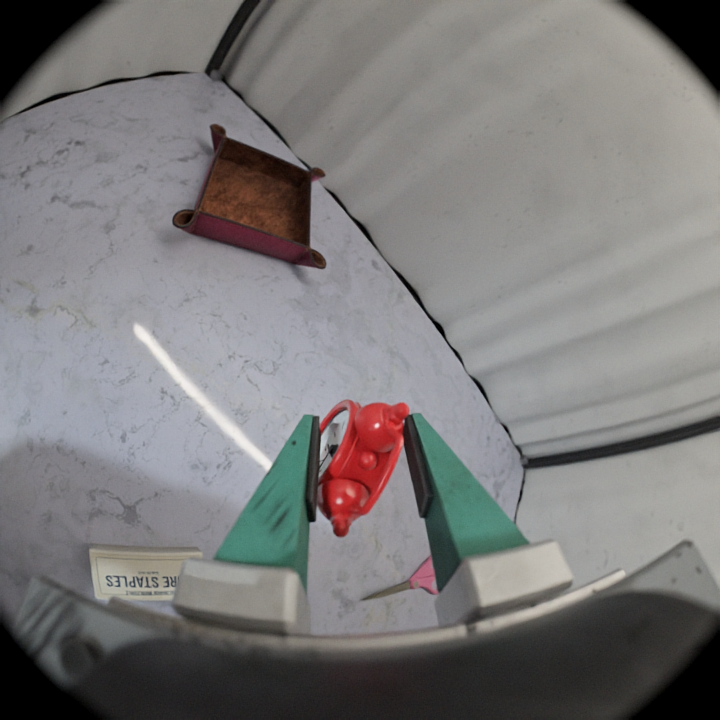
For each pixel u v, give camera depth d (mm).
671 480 367
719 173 160
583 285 385
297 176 409
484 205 389
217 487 253
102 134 232
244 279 335
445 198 411
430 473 73
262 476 286
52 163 184
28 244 168
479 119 313
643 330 372
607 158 260
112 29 148
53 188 188
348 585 302
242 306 325
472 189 381
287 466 72
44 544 129
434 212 432
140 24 176
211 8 230
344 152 423
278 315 353
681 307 306
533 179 330
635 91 173
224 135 317
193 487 239
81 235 212
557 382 518
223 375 290
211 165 298
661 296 316
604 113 218
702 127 143
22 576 101
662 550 292
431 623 357
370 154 417
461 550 51
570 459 578
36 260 175
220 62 354
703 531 249
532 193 348
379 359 444
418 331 528
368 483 91
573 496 530
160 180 285
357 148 409
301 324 372
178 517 220
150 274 261
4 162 134
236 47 345
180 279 283
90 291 214
